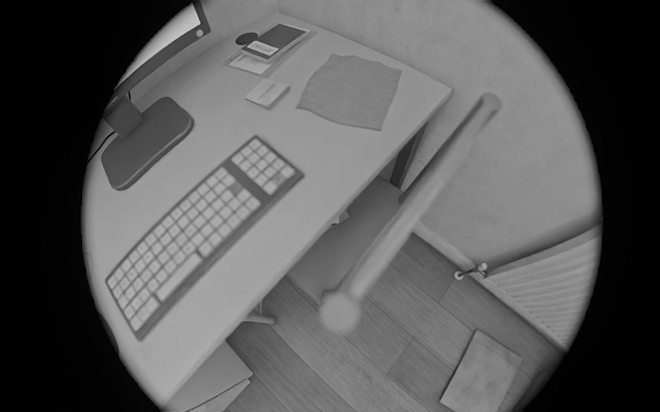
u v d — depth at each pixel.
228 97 0.480
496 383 0.826
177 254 0.327
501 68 0.385
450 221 0.876
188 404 0.495
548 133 0.404
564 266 0.512
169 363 0.285
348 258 0.631
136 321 0.291
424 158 0.728
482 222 0.748
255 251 0.346
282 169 0.385
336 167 0.400
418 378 0.885
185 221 0.345
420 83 0.479
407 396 0.861
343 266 0.623
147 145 0.419
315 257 0.635
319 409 0.851
